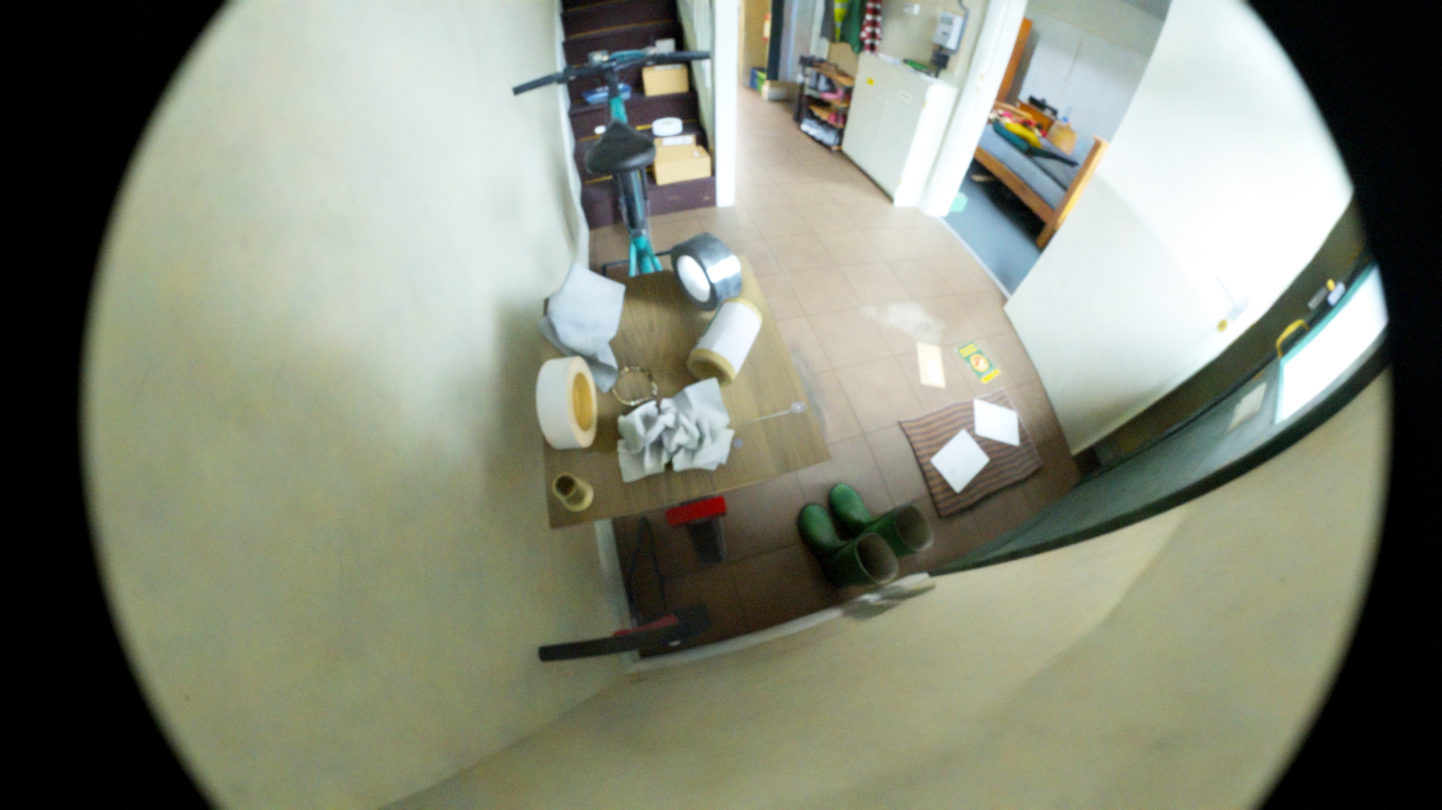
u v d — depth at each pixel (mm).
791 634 873
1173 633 101
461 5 346
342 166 203
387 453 291
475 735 255
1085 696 119
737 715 355
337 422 223
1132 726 69
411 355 361
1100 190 885
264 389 137
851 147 2288
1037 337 1461
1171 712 55
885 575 805
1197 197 455
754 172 2248
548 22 1138
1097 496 747
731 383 524
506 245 729
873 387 1421
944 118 1549
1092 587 260
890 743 189
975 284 1775
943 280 1766
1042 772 85
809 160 2389
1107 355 1043
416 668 228
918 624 504
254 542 105
